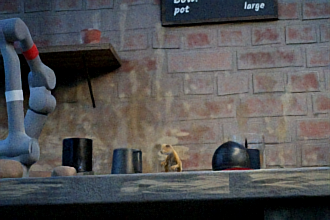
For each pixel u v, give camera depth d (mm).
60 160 2344
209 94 2331
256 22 2367
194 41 2380
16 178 1600
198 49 2373
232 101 2313
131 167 1932
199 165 2277
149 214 1865
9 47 1914
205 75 2346
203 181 1538
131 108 2350
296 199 1530
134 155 1952
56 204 1573
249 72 2330
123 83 2377
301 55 2318
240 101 2310
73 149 2138
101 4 2457
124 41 2413
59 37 2449
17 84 1907
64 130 2369
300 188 1507
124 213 1819
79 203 1566
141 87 2365
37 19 2478
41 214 1807
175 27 2401
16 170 1719
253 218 2074
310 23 2341
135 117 2344
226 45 2361
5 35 1901
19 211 1709
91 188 1568
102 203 1560
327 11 2340
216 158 1684
